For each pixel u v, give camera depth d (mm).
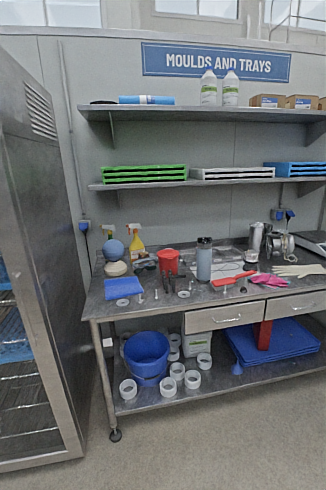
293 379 1675
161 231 1701
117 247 1314
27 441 1196
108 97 1347
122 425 1406
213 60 1388
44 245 942
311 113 1307
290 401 1518
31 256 810
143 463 1215
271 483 1115
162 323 1985
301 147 1701
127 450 1276
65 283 1187
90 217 1563
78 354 1291
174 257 1276
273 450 1253
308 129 1652
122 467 1199
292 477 1133
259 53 1424
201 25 4632
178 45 1324
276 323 1863
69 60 1246
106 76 1309
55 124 1259
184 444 1299
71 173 1446
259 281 1216
